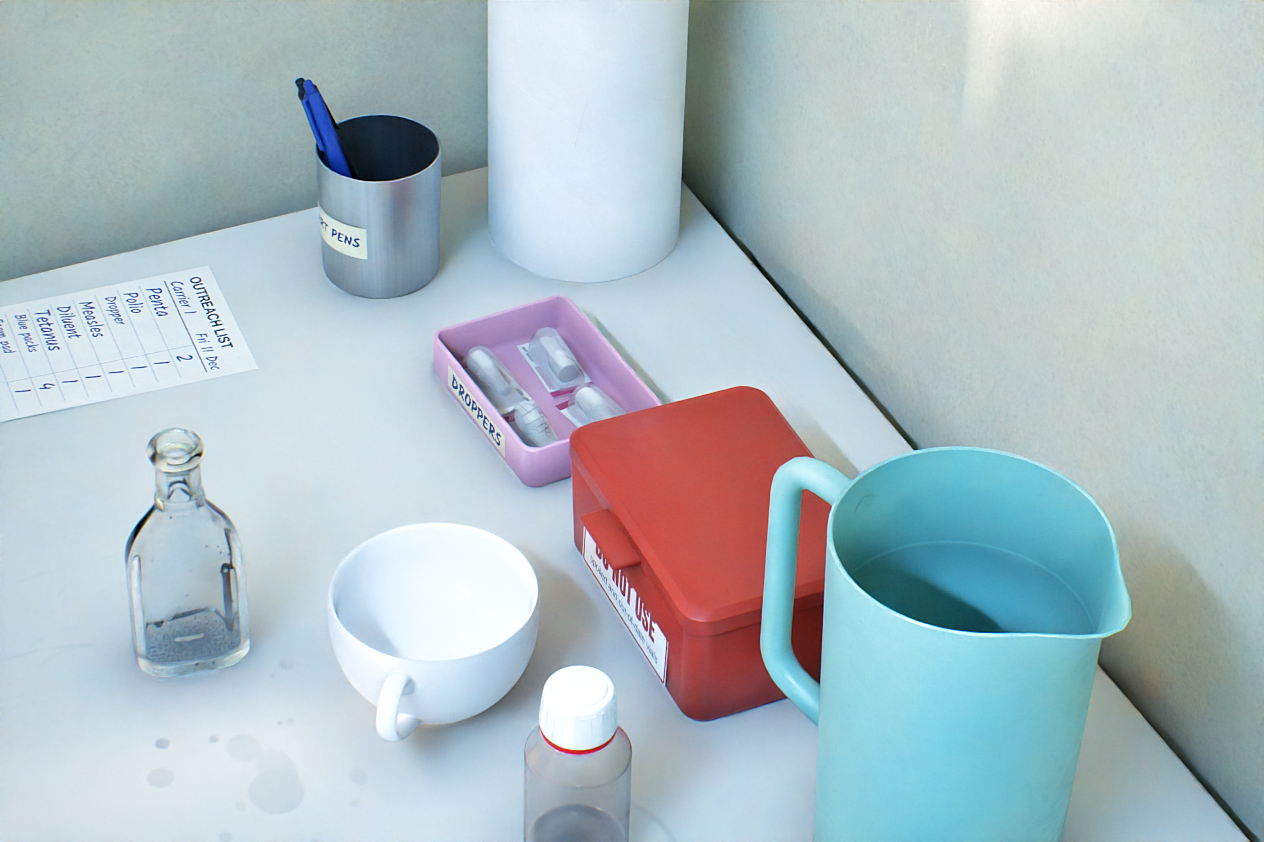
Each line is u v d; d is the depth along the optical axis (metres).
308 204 1.919
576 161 1.768
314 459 1.677
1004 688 1.307
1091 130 1.495
